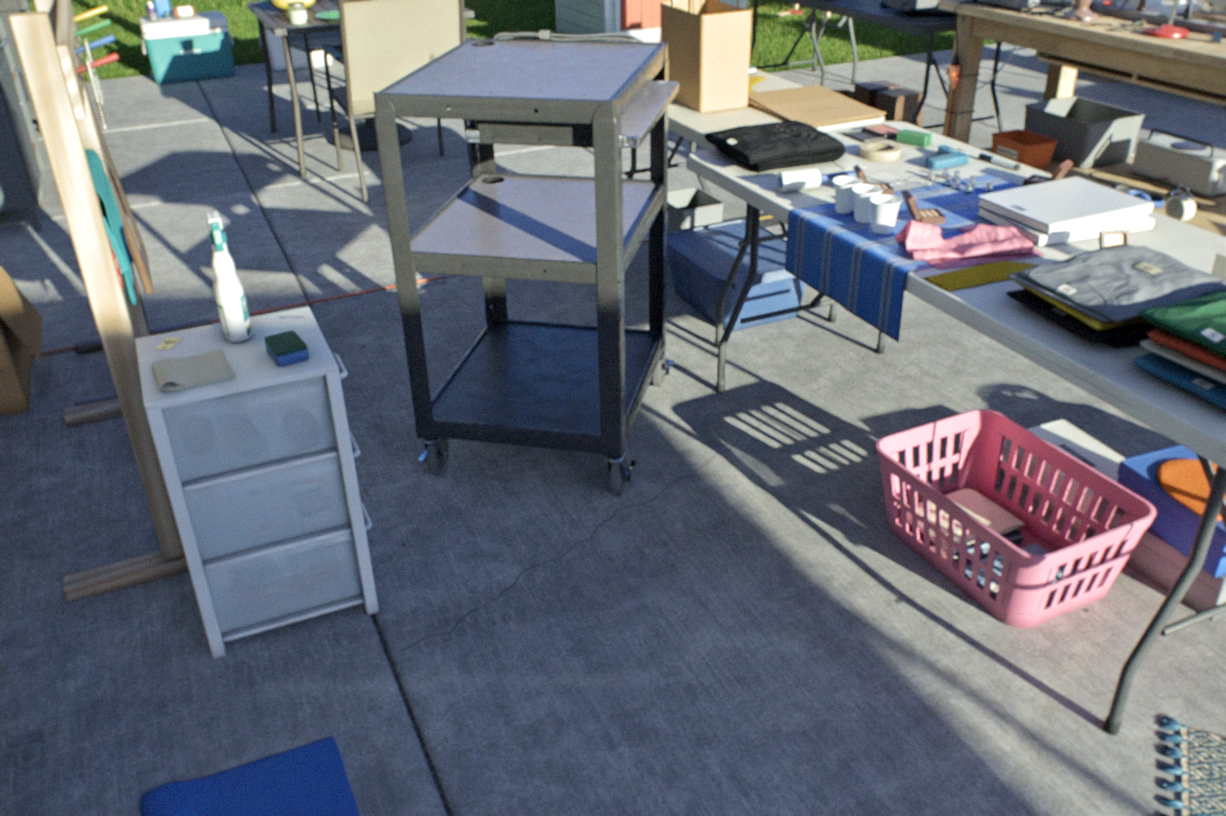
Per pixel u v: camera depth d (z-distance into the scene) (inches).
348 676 90.05
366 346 145.83
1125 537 91.12
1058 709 84.91
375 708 86.75
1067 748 81.41
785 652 91.34
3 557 105.81
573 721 85.01
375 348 145.22
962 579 97.00
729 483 114.29
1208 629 92.61
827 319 149.93
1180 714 84.15
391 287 163.40
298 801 78.63
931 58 195.42
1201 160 164.26
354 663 91.41
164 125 253.91
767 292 145.46
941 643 91.86
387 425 126.86
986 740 82.29
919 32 186.84
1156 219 98.34
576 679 89.10
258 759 82.35
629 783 79.48
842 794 78.14
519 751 82.43
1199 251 91.25
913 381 133.35
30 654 93.37
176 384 81.99
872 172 112.81
